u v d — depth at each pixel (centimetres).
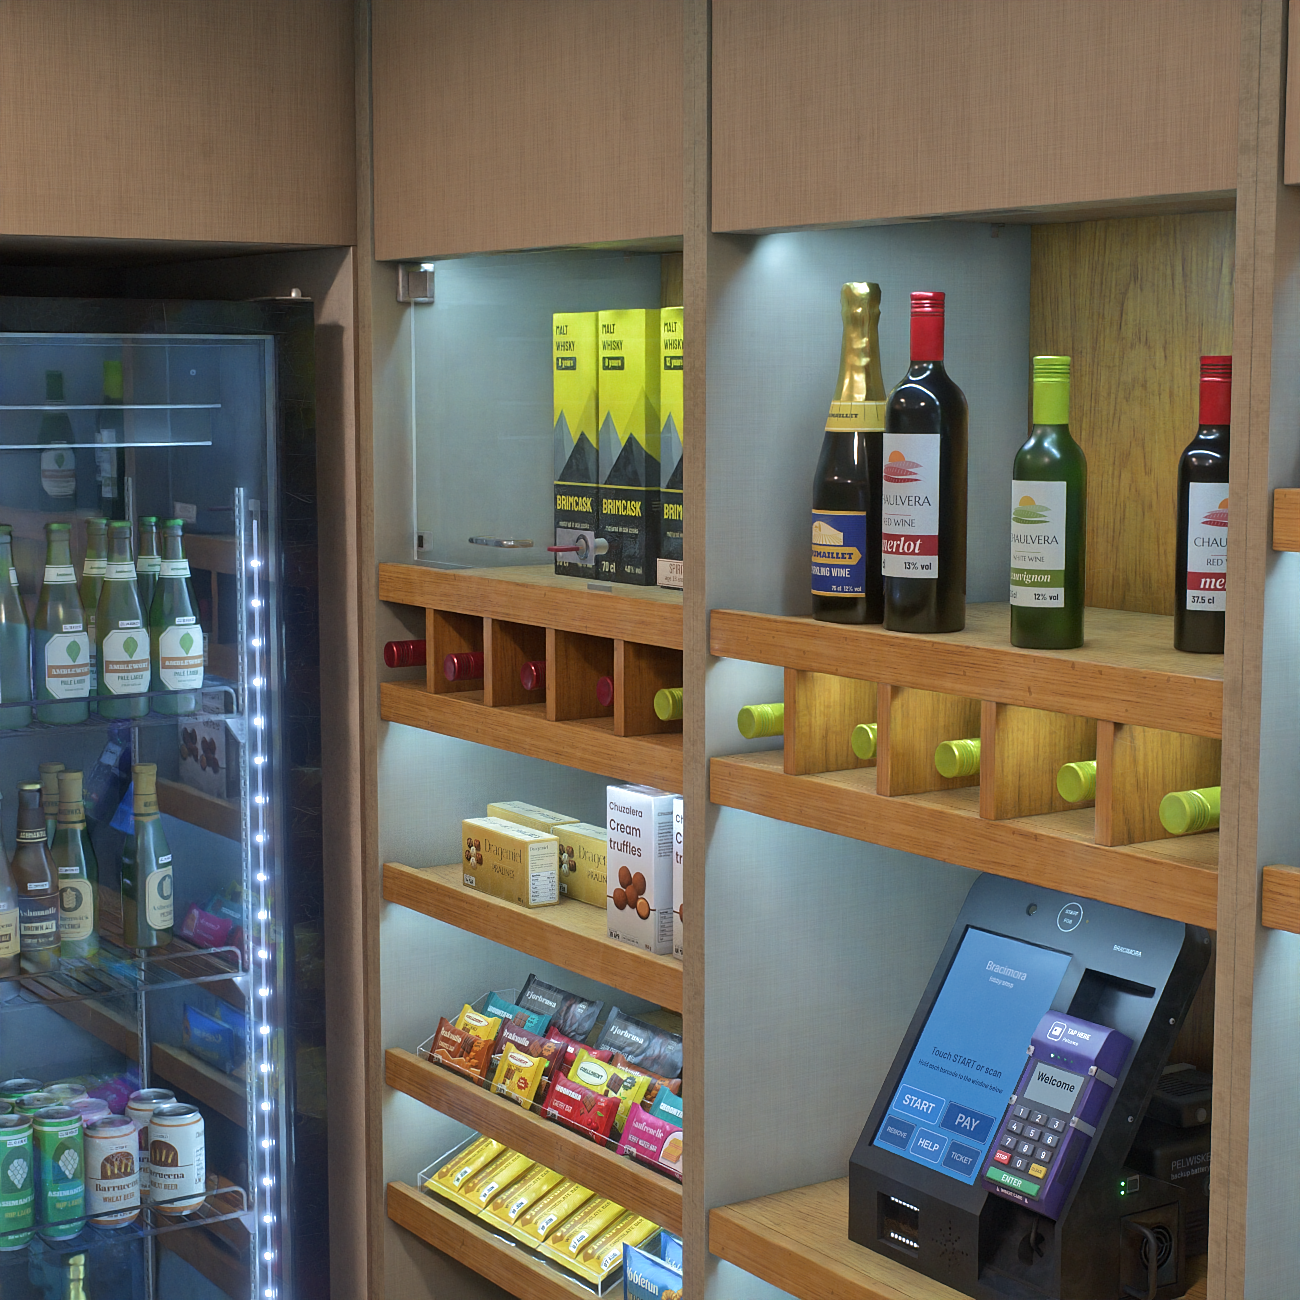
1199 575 197.9
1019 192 186.1
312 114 272.7
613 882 247.4
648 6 226.1
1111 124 177.5
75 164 258.1
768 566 227.7
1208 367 197.4
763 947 231.7
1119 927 210.9
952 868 244.2
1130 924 210.1
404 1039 287.1
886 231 231.7
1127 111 176.1
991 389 241.0
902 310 233.7
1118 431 233.7
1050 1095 204.7
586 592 241.9
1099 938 212.0
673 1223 236.1
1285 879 168.3
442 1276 293.2
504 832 267.6
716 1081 230.1
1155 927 207.8
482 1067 273.9
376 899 283.9
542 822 274.2
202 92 265.2
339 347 281.3
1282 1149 174.4
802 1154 236.9
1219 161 169.1
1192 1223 216.4
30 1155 277.8
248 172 269.1
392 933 284.8
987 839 194.0
